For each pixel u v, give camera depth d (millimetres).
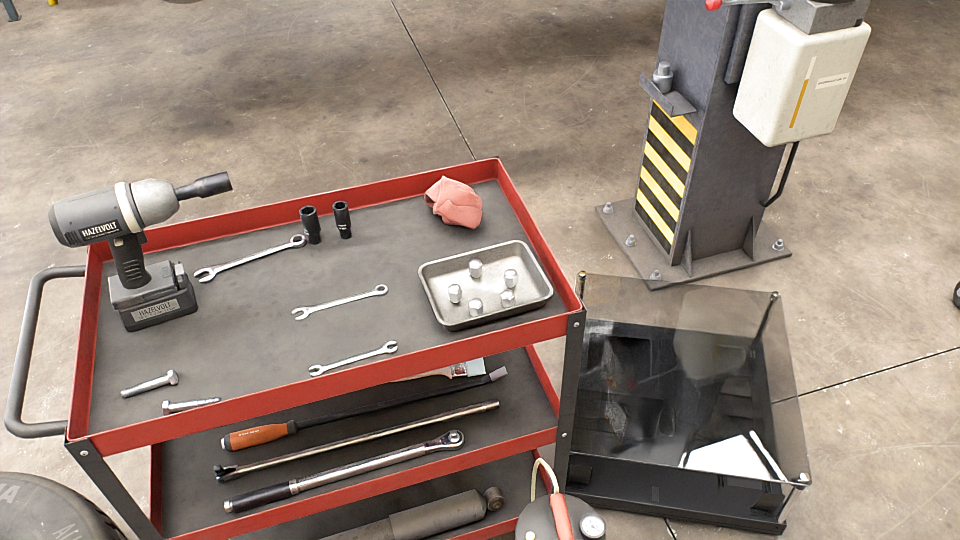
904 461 1908
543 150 2955
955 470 1885
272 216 1407
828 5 1628
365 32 3744
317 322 1237
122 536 1622
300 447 1446
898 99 3160
